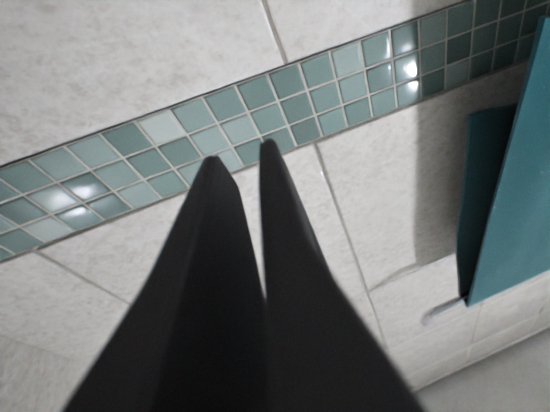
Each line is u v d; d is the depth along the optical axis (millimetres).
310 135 263
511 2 244
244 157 256
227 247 57
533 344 1176
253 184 276
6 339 299
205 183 57
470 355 1021
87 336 336
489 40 260
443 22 236
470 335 856
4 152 196
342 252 392
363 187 326
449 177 364
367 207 350
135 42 181
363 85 249
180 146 231
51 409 314
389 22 223
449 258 503
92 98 193
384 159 310
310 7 200
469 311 716
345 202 332
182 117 218
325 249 376
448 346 855
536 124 223
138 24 176
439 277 538
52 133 198
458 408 1090
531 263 404
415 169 335
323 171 296
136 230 267
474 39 255
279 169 55
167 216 268
